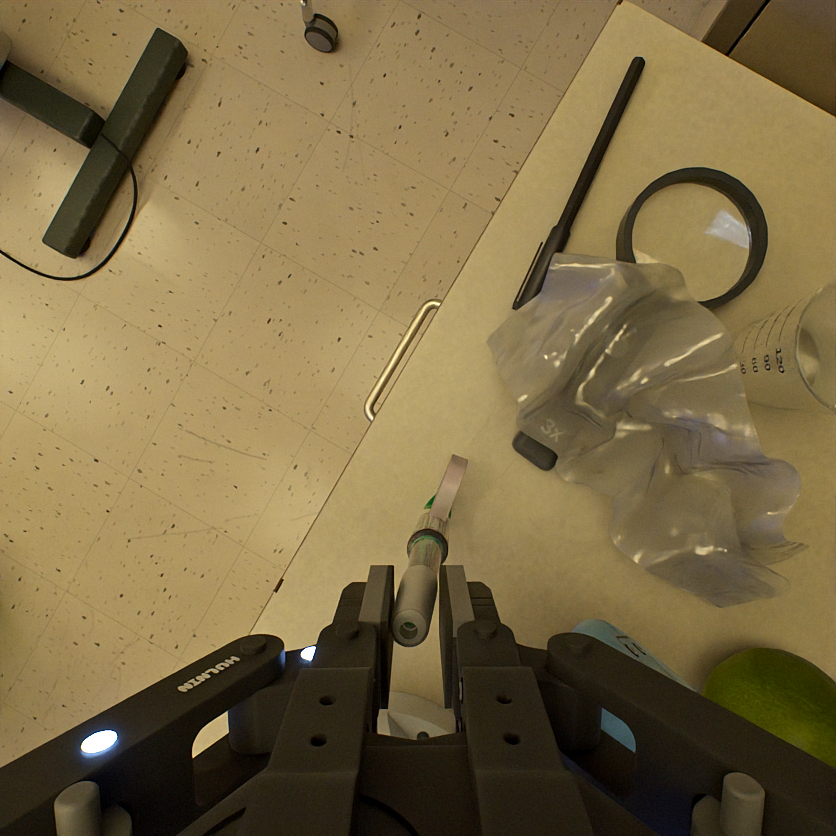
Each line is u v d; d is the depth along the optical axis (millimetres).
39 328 1230
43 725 1257
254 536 1227
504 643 112
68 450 1236
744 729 86
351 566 309
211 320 1216
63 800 72
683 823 86
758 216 282
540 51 1174
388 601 133
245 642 108
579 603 305
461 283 302
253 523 1226
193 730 91
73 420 1233
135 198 1196
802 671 254
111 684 1248
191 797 91
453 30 1179
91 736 83
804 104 293
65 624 1248
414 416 305
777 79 353
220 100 1201
